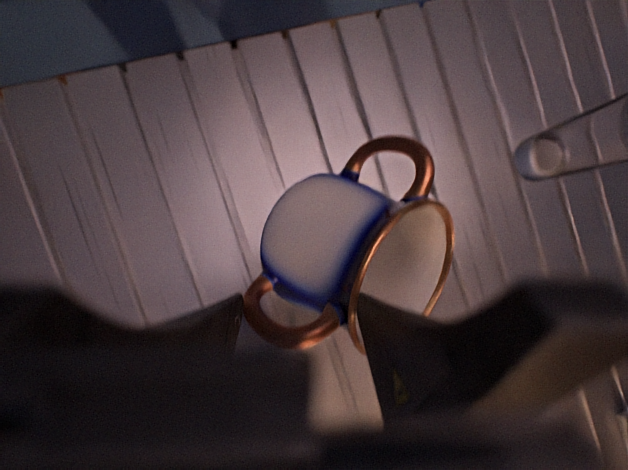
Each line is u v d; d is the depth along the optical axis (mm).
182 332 79
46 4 204
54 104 267
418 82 325
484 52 338
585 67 360
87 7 215
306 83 304
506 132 343
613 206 366
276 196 299
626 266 368
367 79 315
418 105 324
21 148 273
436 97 328
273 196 298
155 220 280
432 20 328
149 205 280
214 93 290
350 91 313
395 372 98
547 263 350
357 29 314
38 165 265
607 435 362
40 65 251
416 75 324
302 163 303
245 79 306
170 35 263
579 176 358
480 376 55
